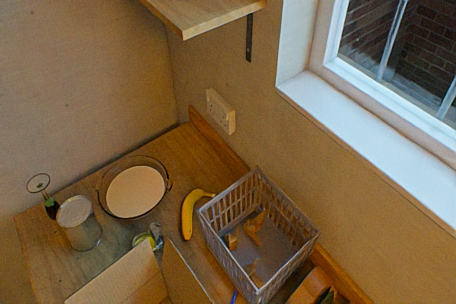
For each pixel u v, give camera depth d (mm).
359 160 703
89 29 1101
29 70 1041
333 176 790
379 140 718
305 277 822
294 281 951
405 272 712
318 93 827
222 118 1106
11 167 1155
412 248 670
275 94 859
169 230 1055
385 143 712
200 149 1295
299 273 967
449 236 589
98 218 1081
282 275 842
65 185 1340
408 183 640
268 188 1084
